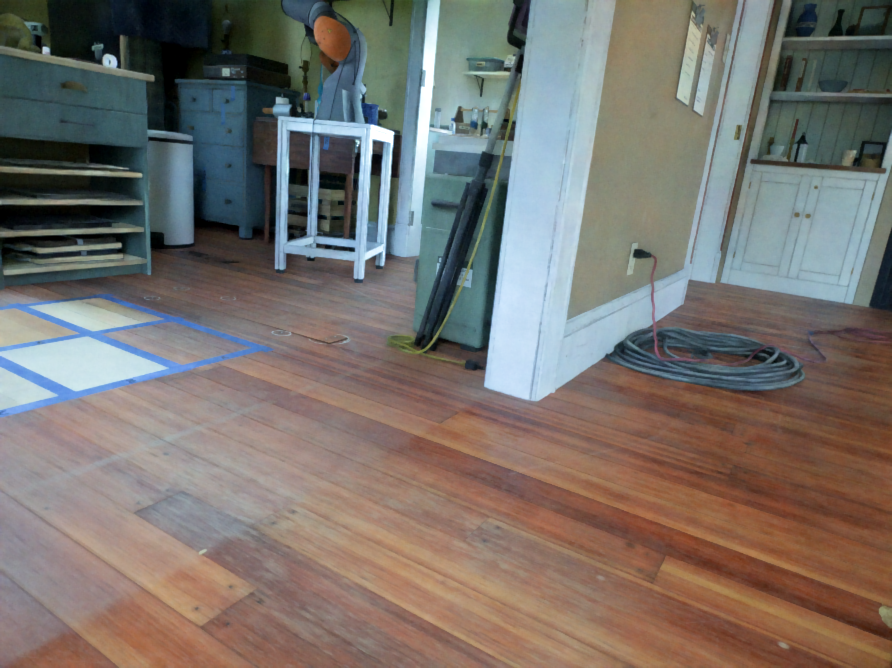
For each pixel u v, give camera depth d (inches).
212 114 150.22
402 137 144.45
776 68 155.89
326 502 40.62
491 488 44.54
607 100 62.81
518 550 37.52
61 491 38.87
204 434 48.40
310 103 158.31
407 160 145.14
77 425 47.80
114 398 53.35
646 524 41.83
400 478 44.66
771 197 151.81
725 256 159.29
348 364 68.18
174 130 161.36
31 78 81.28
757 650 31.20
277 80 150.64
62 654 26.83
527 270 60.14
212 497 39.88
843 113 152.55
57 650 27.01
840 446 58.86
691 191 111.27
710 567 37.73
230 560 34.00
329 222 138.73
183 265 113.50
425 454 48.76
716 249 156.34
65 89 85.06
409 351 73.84
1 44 79.53
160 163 125.27
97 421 48.79
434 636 29.98
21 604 29.40
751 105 147.31
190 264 115.07
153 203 127.11
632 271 86.51
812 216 147.75
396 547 36.61
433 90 234.24
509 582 34.49
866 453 57.80
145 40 147.27
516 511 41.83
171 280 100.38
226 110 147.45
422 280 78.65
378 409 56.66
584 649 30.11
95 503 37.97
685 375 75.23
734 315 118.47
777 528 42.99
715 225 155.46
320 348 72.85
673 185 97.59
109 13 144.28
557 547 38.22
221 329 76.44
